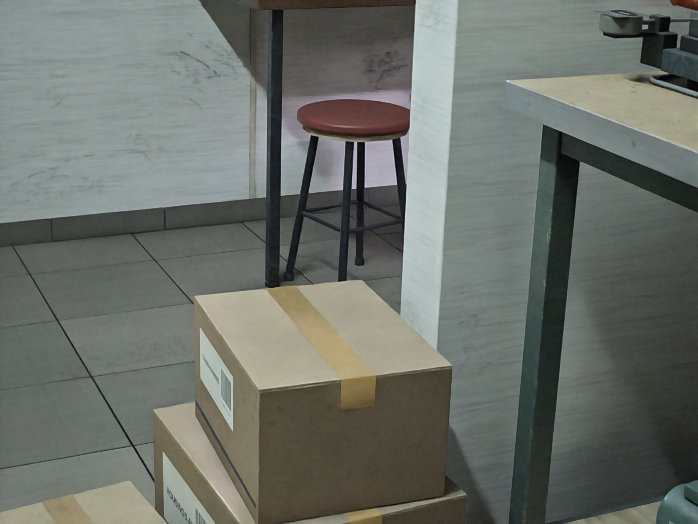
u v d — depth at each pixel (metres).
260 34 3.612
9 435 2.454
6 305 3.087
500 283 1.873
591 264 1.935
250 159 3.716
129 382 2.698
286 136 3.749
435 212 1.814
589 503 2.098
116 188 3.579
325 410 1.625
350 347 1.714
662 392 2.086
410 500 1.720
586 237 1.914
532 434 1.796
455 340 1.872
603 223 1.919
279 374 1.625
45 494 2.249
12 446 2.413
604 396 2.034
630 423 2.078
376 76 3.810
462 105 1.747
